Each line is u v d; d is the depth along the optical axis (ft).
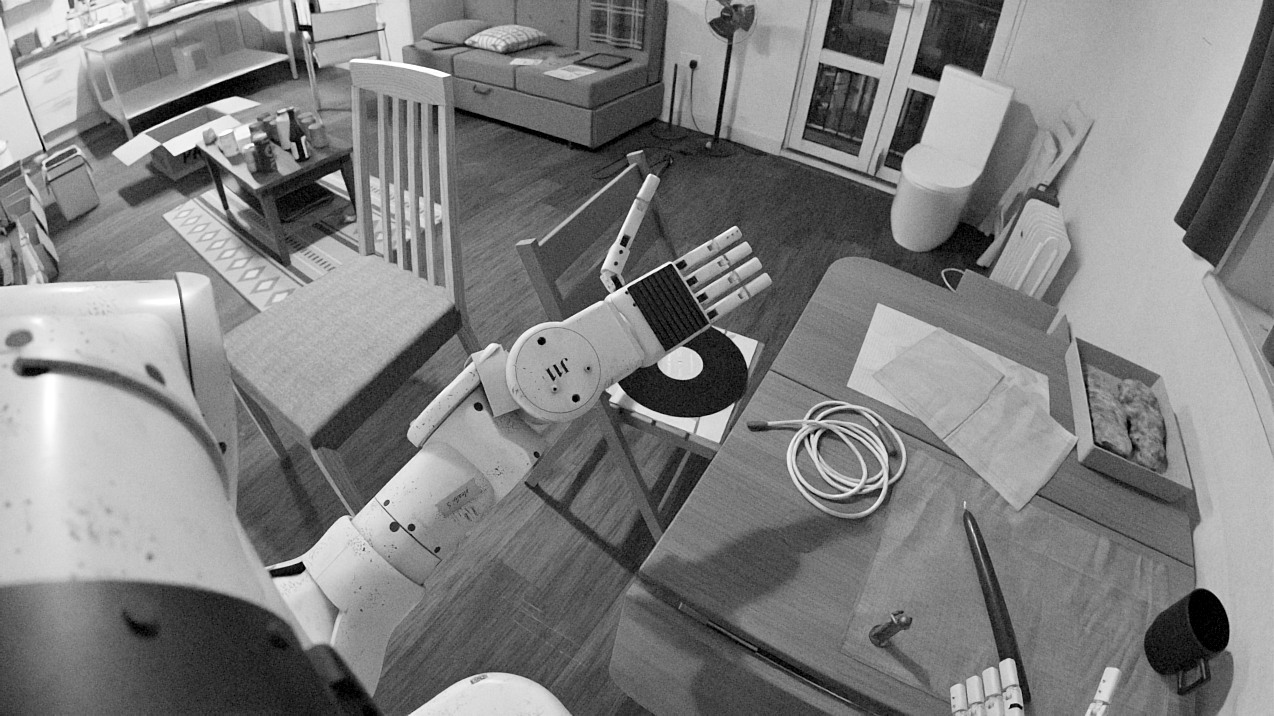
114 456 0.267
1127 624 1.403
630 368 1.462
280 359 3.495
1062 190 6.397
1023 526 1.815
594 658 3.470
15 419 0.224
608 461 4.845
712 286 1.799
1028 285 5.247
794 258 7.604
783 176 9.751
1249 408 1.630
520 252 2.801
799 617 1.596
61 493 0.213
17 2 8.662
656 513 3.762
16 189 7.466
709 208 8.603
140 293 0.570
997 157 8.027
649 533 4.295
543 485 4.610
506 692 2.286
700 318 1.728
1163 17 3.669
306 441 3.132
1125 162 4.286
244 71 12.658
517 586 3.872
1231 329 1.879
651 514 3.739
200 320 0.591
